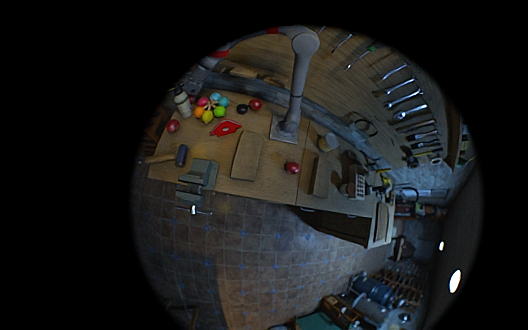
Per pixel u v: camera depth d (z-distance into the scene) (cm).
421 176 97.4
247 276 119.1
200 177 28.1
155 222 59.2
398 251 313.2
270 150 51.4
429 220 327.7
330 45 15.0
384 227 111.1
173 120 20.3
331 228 148.5
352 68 23.3
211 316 80.9
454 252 83.4
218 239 104.6
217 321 83.5
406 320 94.0
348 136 76.1
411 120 37.3
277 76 29.0
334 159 72.6
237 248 115.7
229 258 109.7
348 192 68.7
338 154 74.7
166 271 59.4
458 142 20.6
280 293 140.6
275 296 136.3
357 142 80.6
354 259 226.4
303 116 60.4
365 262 253.7
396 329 84.2
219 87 32.3
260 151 48.9
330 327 124.9
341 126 66.7
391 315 124.5
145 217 49.3
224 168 40.9
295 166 51.4
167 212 70.5
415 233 386.0
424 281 179.3
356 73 25.2
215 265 99.6
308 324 131.7
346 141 80.1
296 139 57.2
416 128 40.4
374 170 102.2
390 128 50.5
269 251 135.8
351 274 224.9
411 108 28.3
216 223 104.4
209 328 71.6
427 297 132.5
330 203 70.4
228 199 112.1
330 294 193.2
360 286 194.7
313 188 58.5
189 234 85.9
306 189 61.7
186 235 83.6
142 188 45.9
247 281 118.3
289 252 149.9
